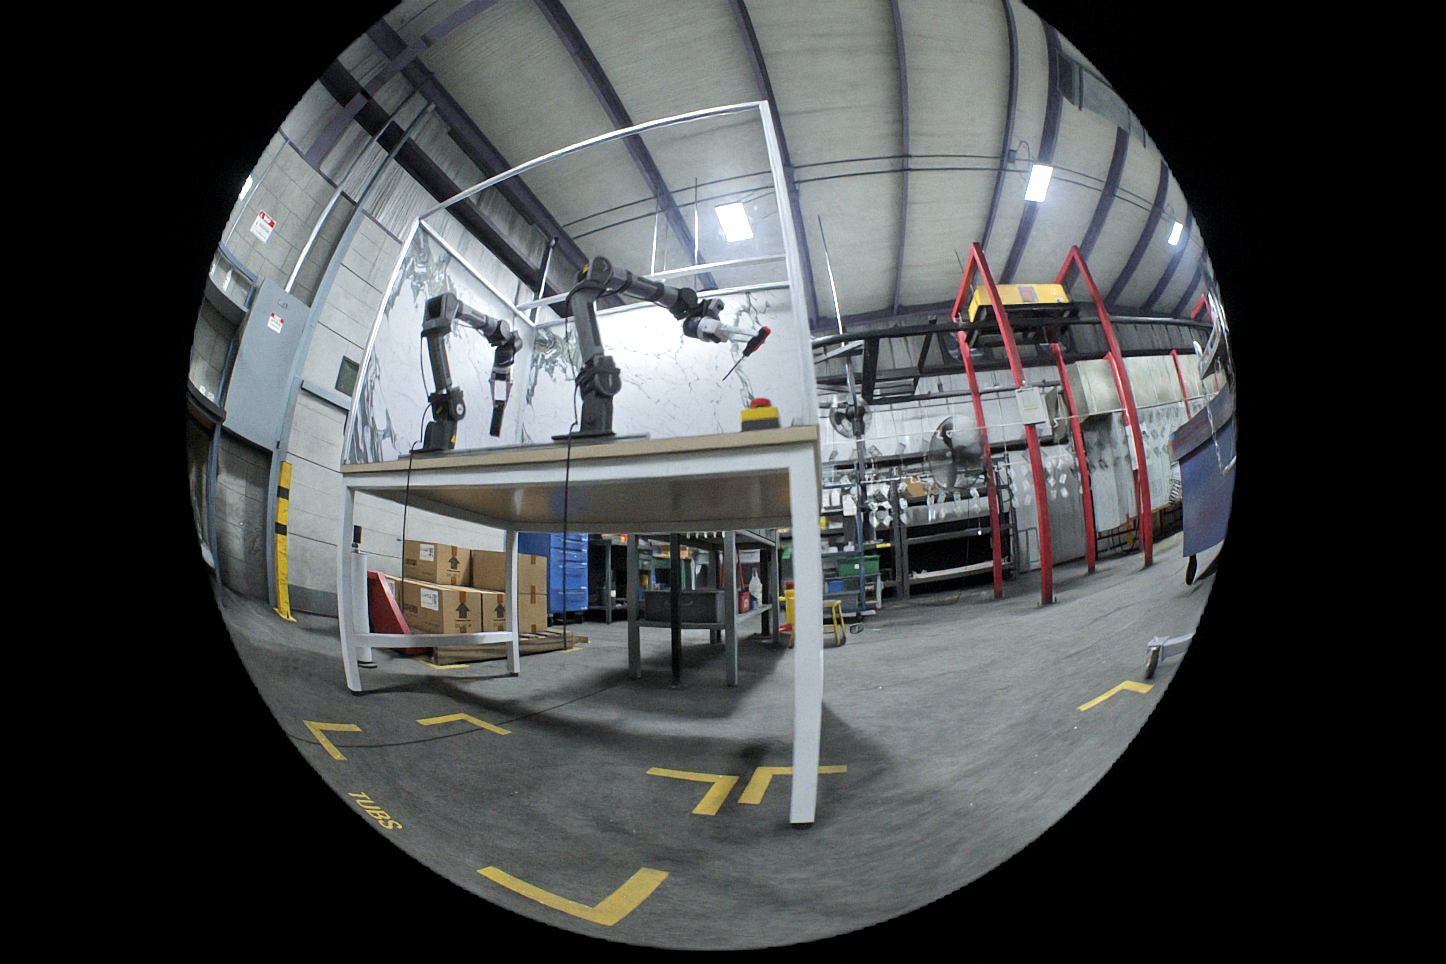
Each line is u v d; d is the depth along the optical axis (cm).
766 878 37.6
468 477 91.8
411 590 189.6
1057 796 29.3
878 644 253.8
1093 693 68.1
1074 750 44.0
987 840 29.1
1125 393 265.3
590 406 89.8
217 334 105.7
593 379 93.8
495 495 126.2
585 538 450.0
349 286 226.9
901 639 258.3
